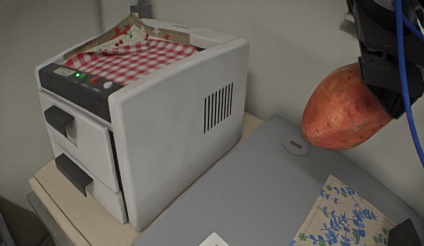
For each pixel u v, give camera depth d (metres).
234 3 0.612
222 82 0.513
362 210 0.527
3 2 0.585
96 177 0.507
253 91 0.753
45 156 1.128
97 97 0.373
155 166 0.476
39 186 0.628
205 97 0.494
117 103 0.348
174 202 0.584
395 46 0.142
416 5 0.098
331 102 0.268
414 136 0.116
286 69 0.637
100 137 0.403
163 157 0.482
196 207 0.523
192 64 0.422
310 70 0.590
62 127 0.427
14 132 0.932
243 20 0.630
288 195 0.545
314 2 0.467
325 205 0.531
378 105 0.235
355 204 0.537
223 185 0.557
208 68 0.458
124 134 0.384
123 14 0.895
